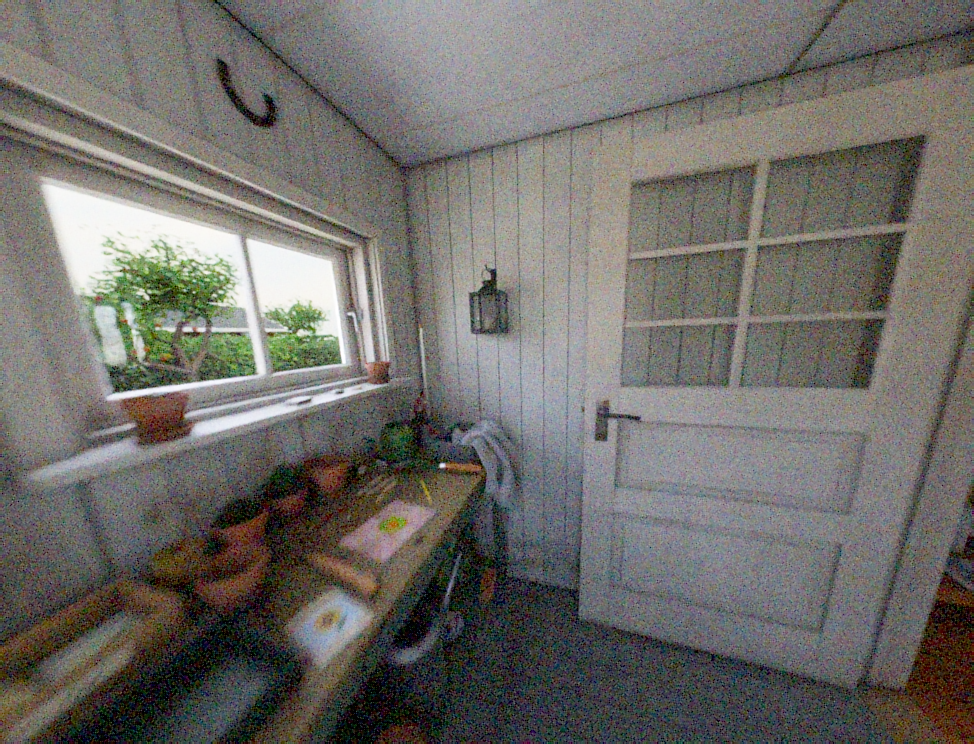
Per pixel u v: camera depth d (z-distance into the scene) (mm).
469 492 810
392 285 1196
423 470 953
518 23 678
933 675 1028
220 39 623
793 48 764
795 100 851
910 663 965
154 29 529
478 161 1151
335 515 720
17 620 415
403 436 1021
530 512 1397
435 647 817
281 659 385
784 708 954
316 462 837
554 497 1343
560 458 1296
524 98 894
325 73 788
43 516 433
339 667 389
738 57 784
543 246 1144
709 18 682
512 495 1113
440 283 1303
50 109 448
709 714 946
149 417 496
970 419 806
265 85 711
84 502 470
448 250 1262
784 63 807
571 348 1186
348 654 404
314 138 841
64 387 467
